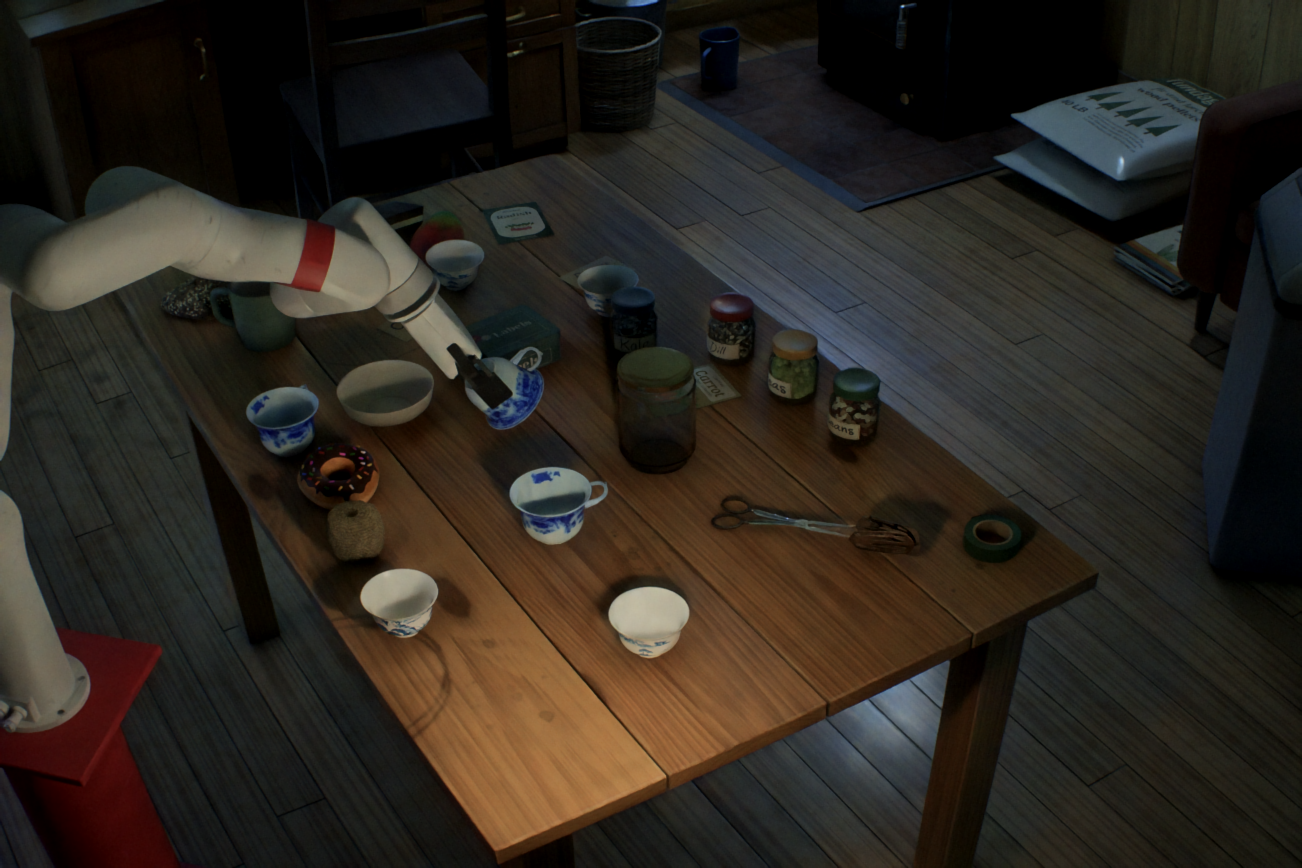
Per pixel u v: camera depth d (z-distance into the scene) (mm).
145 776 2436
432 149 3342
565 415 1979
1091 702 2527
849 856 2293
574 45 3954
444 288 2231
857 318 3473
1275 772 2375
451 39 3166
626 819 2366
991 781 1991
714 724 1557
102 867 1750
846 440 1925
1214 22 4021
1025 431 3129
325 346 2120
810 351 1940
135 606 2767
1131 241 3662
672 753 1528
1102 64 4463
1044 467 3035
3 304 1423
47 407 3280
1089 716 2502
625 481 1871
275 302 1689
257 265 1561
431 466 1902
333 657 2660
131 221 1392
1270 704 2498
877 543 1760
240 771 2449
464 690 1602
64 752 1582
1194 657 2599
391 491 1865
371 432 1961
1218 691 2530
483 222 2383
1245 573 2764
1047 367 3308
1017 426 3143
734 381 2030
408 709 1581
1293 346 2422
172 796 2403
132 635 2706
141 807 1765
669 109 4362
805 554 1759
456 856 2311
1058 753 2440
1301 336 2407
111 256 1387
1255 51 3933
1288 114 3052
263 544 2902
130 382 3345
